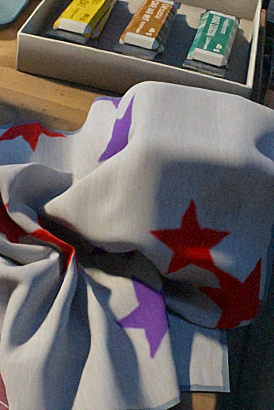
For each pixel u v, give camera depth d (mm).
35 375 339
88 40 599
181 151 371
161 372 366
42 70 564
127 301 394
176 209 377
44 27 617
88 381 348
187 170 372
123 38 573
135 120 395
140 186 373
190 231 382
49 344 348
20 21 633
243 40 663
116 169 380
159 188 372
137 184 373
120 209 377
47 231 406
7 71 567
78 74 560
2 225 402
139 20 595
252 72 551
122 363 364
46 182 433
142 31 581
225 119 400
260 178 378
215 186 378
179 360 382
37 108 535
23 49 552
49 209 407
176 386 361
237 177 375
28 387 336
